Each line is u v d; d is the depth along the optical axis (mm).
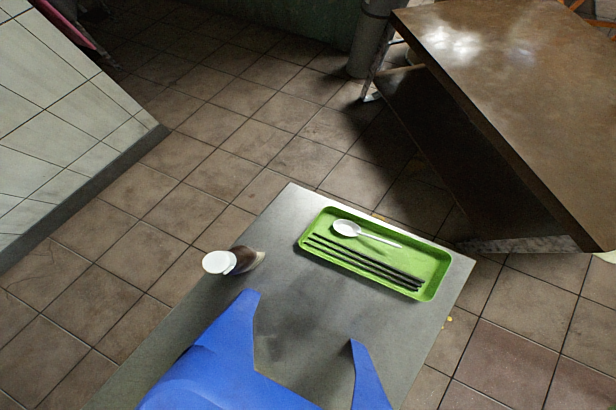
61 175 847
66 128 767
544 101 609
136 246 927
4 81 591
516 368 751
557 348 770
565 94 616
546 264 869
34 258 917
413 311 381
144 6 1525
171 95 1227
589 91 618
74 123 776
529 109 600
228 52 1342
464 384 740
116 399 345
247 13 1407
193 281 873
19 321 833
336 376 350
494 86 632
